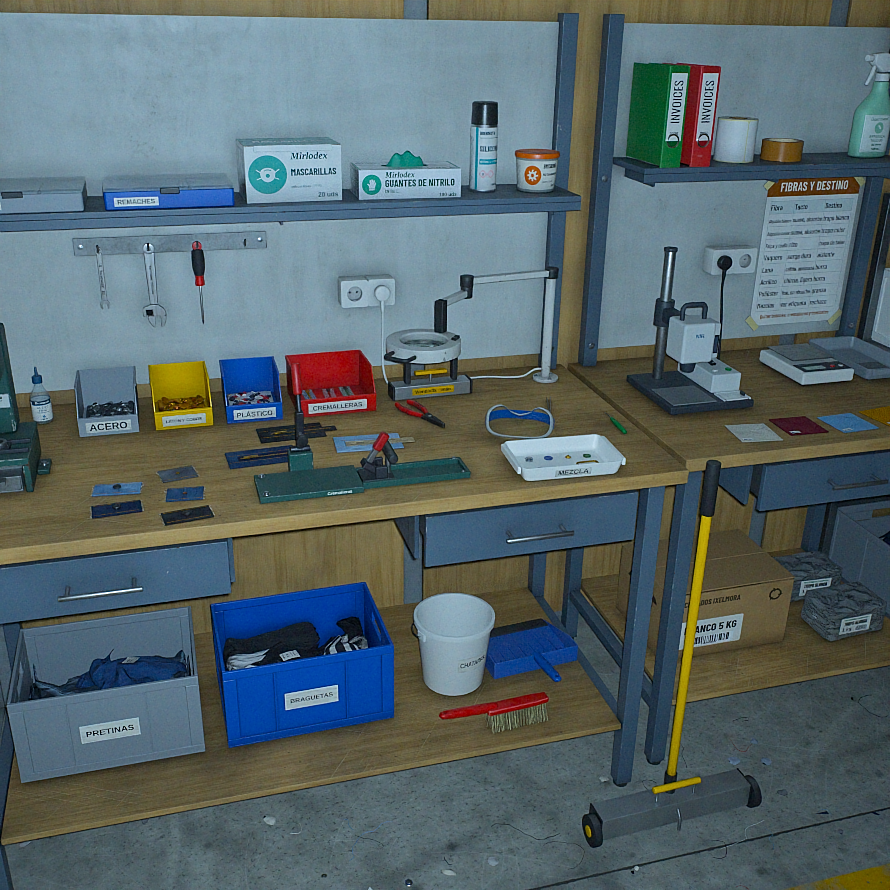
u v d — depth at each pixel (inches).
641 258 106.57
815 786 99.78
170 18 85.07
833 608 108.66
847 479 93.76
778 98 103.82
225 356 97.92
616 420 93.13
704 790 94.69
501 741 93.42
